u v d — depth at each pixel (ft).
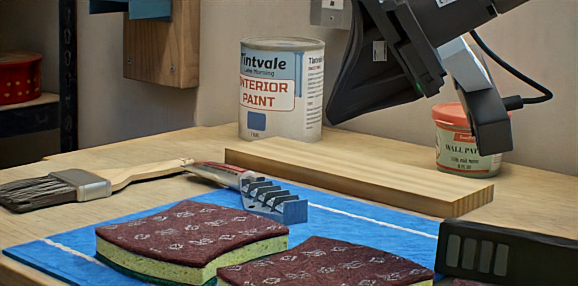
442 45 2.434
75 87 5.467
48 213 2.928
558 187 3.404
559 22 3.532
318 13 4.091
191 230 2.521
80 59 5.443
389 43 2.293
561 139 3.598
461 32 2.301
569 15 3.501
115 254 2.430
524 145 3.706
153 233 2.480
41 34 5.662
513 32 3.666
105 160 3.593
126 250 2.399
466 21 2.267
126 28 4.949
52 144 5.745
